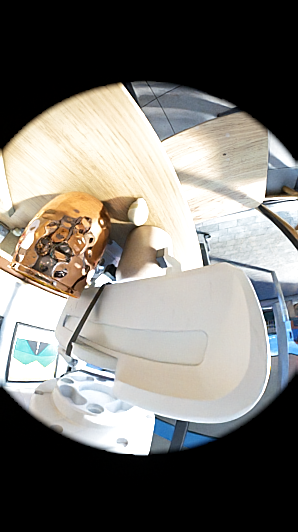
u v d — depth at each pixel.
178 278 0.062
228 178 0.213
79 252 0.071
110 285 0.093
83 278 0.080
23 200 0.096
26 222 0.144
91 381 0.054
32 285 0.544
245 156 0.136
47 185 0.084
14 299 0.438
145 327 0.051
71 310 0.098
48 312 0.656
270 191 0.373
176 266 0.080
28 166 0.055
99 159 0.067
